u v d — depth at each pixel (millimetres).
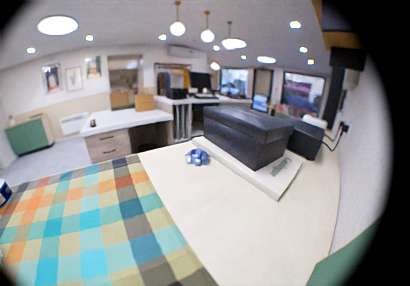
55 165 1739
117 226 158
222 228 160
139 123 1258
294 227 137
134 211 186
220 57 4266
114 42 2296
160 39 2531
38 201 164
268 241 130
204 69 3914
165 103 1507
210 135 366
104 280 88
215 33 2053
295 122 399
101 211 177
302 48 1552
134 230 156
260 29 1462
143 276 101
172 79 3601
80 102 2649
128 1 930
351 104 339
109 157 1261
